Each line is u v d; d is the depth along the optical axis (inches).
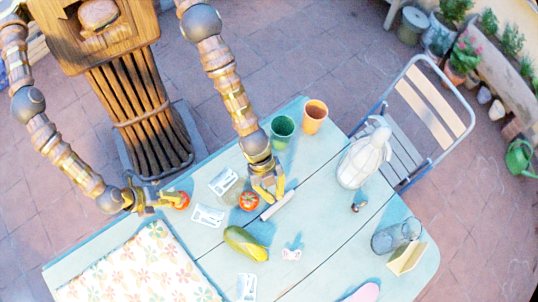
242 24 90.31
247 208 35.06
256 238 34.76
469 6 57.36
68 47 31.35
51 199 68.79
